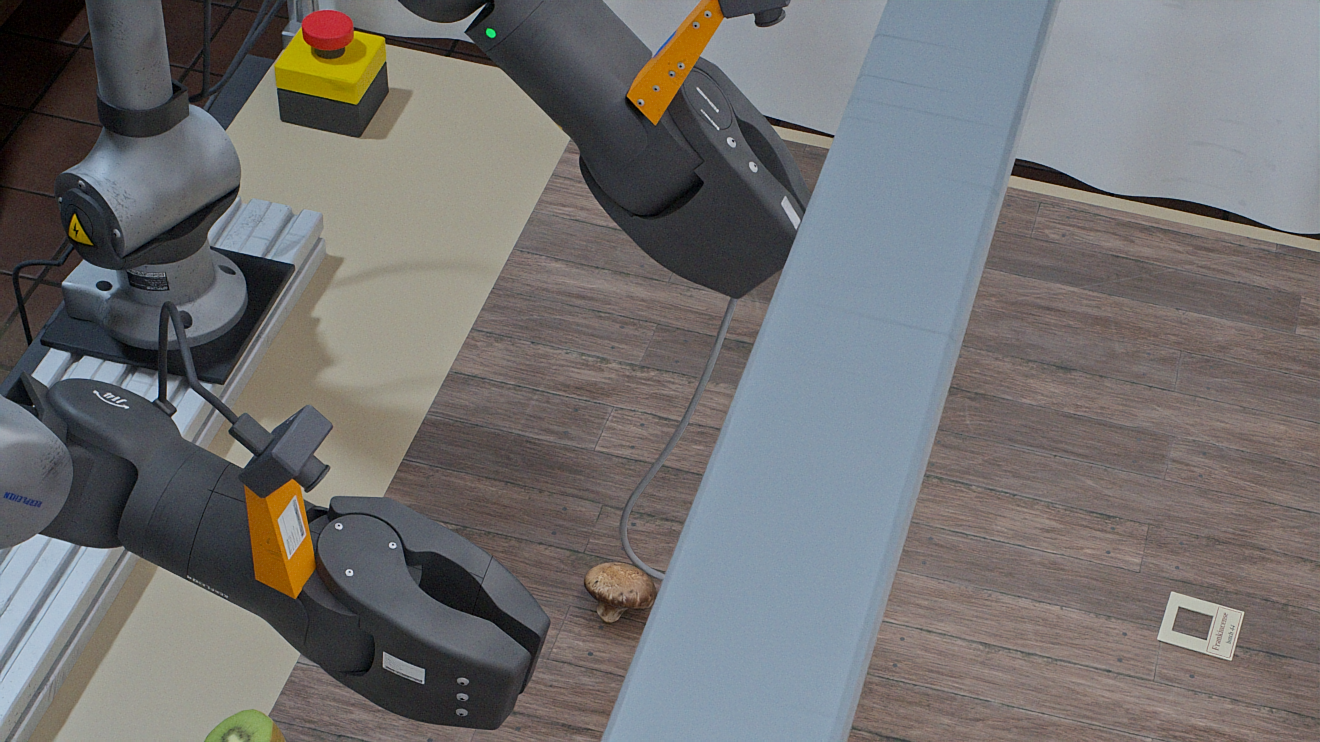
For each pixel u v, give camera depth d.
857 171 0.448
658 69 1.163
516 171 1.783
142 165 1.451
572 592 1.491
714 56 1.846
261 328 1.594
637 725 0.349
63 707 1.388
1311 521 1.605
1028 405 1.657
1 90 2.923
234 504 1.118
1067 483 1.606
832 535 0.380
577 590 1.492
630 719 0.349
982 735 1.444
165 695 1.401
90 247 1.466
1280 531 1.595
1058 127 1.826
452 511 1.529
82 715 1.385
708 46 1.841
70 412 1.104
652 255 1.252
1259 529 1.594
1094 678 1.485
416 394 1.603
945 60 0.476
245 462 1.542
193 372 1.015
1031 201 1.821
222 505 1.116
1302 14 1.696
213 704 1.400
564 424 1.596
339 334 1.637
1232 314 1.751
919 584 1.526
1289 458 1.647
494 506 1.536
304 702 1.408
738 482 0.386
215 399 1.013
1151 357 1.707
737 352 1.665
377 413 1.586
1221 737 1.462
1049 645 1.501
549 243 1.727
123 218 1.450
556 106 1.195
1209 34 1.722
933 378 0.409
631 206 1.231
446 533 1.136
